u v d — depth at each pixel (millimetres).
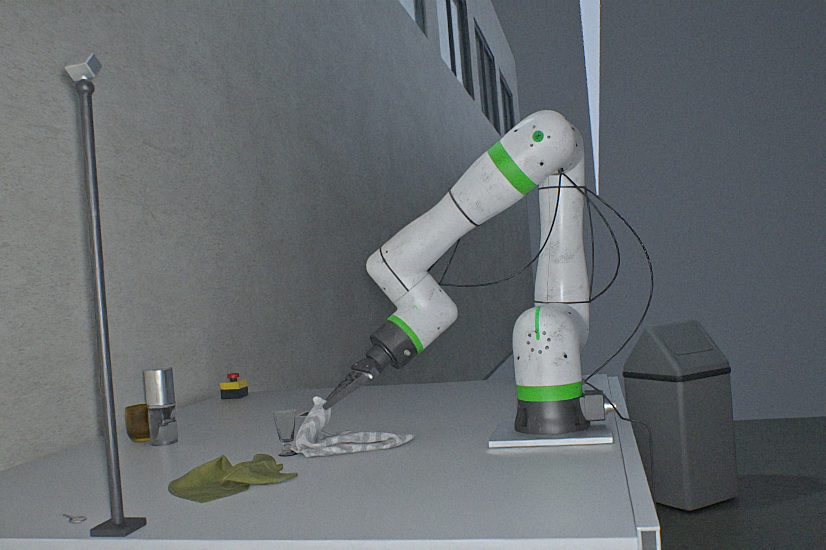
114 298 2225
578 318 1680
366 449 1600
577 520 1053
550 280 1756
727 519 3394
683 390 3522
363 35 5044
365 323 4586
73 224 2072
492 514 1112
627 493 1158
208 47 2914
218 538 1098
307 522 1143
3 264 1810
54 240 1992
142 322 2353
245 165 3153
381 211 5132
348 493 1288
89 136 1166
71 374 2015
